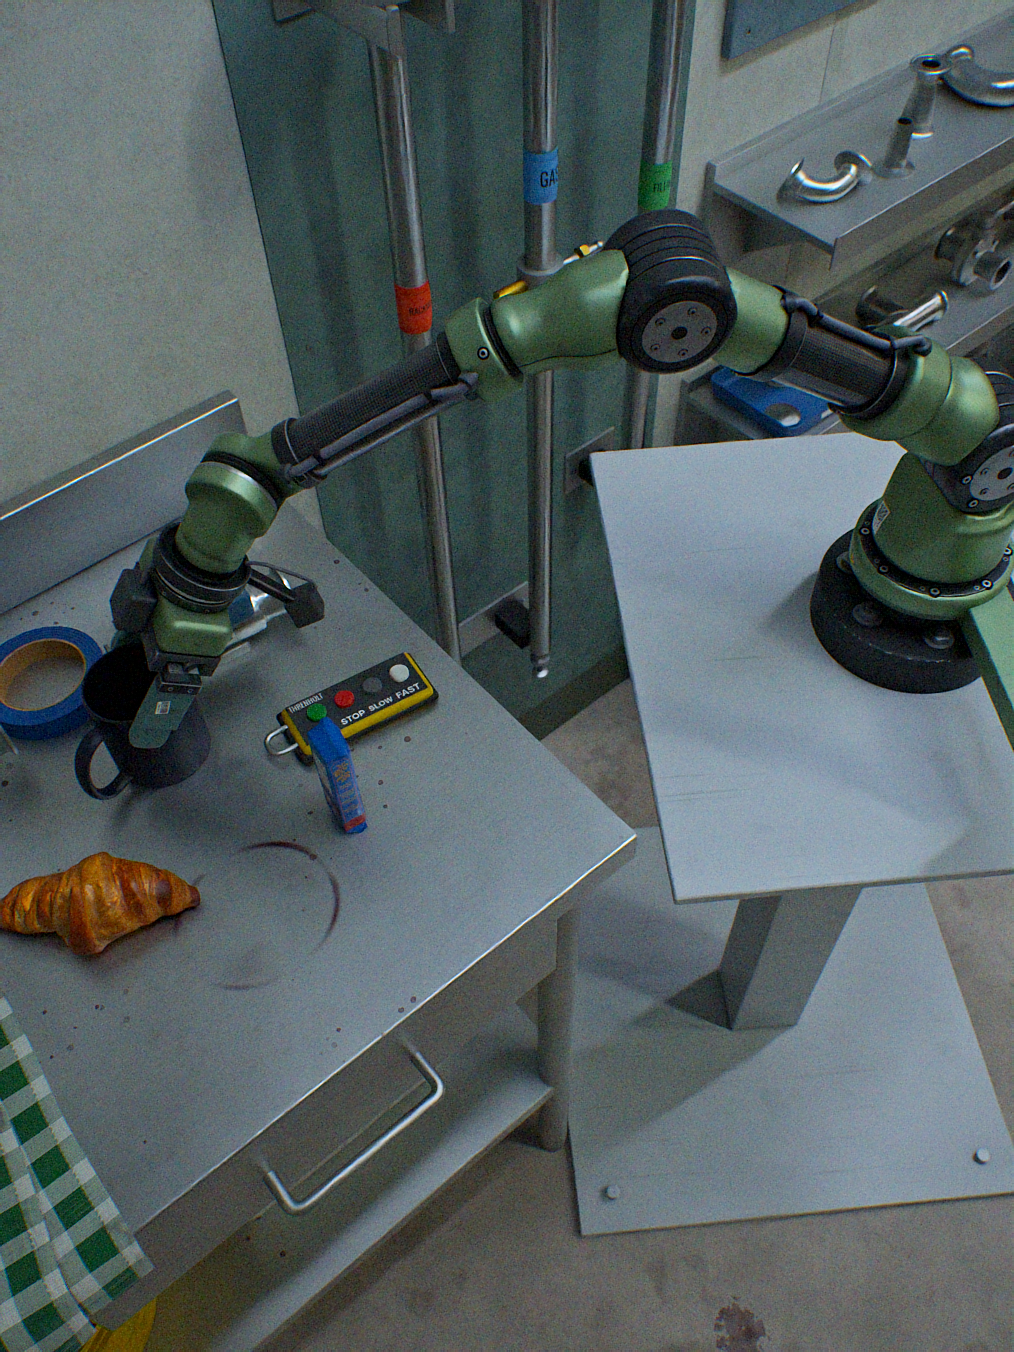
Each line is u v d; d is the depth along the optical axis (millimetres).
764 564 1087
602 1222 1570
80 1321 745
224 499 765
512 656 1806
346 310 1152
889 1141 1624
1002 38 1589
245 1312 1259
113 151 901
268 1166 856
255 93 947
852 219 1332
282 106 970
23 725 973
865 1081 1675
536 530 1461
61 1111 802
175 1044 828
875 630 977
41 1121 796
